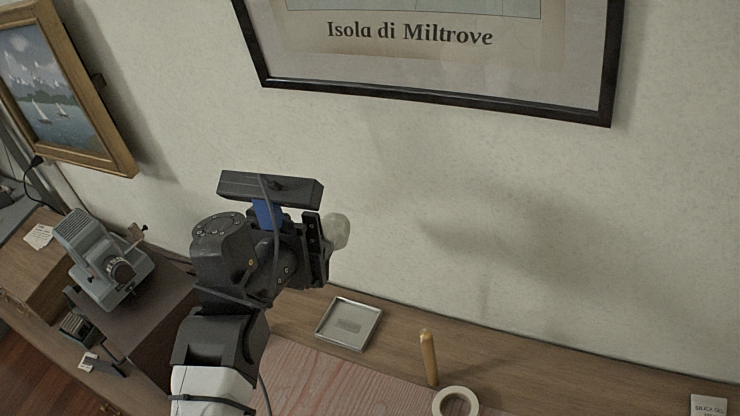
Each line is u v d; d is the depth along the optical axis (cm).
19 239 141.2
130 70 89.6
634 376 82.5
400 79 63.9
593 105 54.1
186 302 103.4
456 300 96.4
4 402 200.2
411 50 59.8
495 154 67.1
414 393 89.2
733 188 52.7
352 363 96.0
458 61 58.1
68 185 148.0
